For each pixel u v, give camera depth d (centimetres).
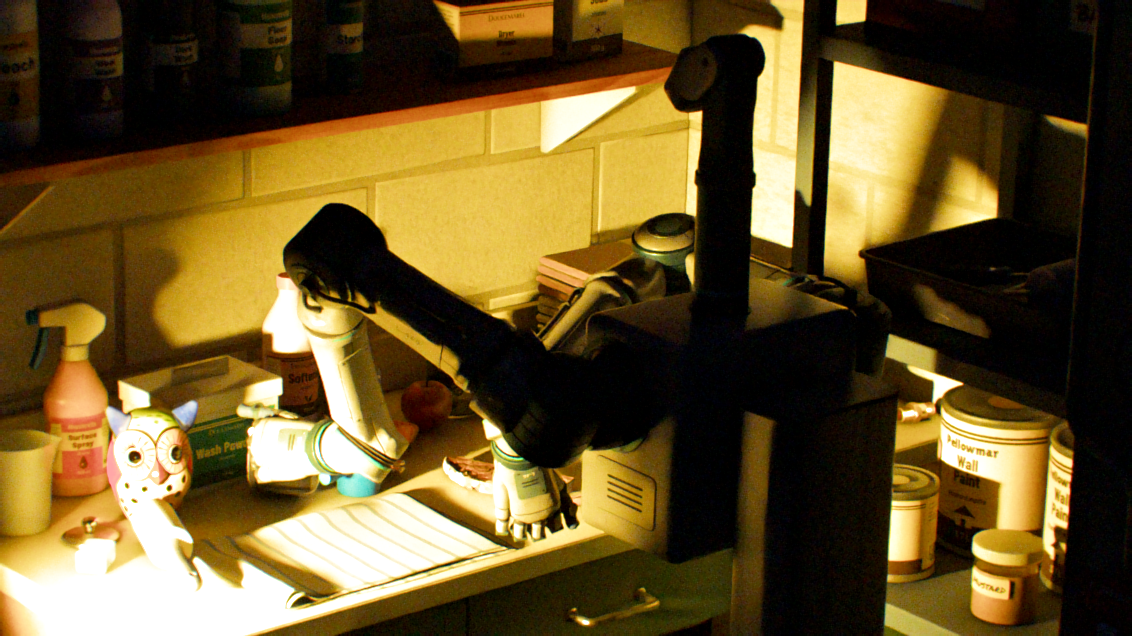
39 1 355.4
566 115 406.6
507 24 383.0
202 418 360.4
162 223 374.9
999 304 342.0
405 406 385.3
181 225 376.8
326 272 305.0
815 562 302.5
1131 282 287.3
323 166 389.3
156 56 351.0
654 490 306.3
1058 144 375.5
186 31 351.1
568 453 302.7
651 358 303.2
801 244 356.3
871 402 301.8
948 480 370.7
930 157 393.5
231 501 361.3
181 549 337.0
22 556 342.4
